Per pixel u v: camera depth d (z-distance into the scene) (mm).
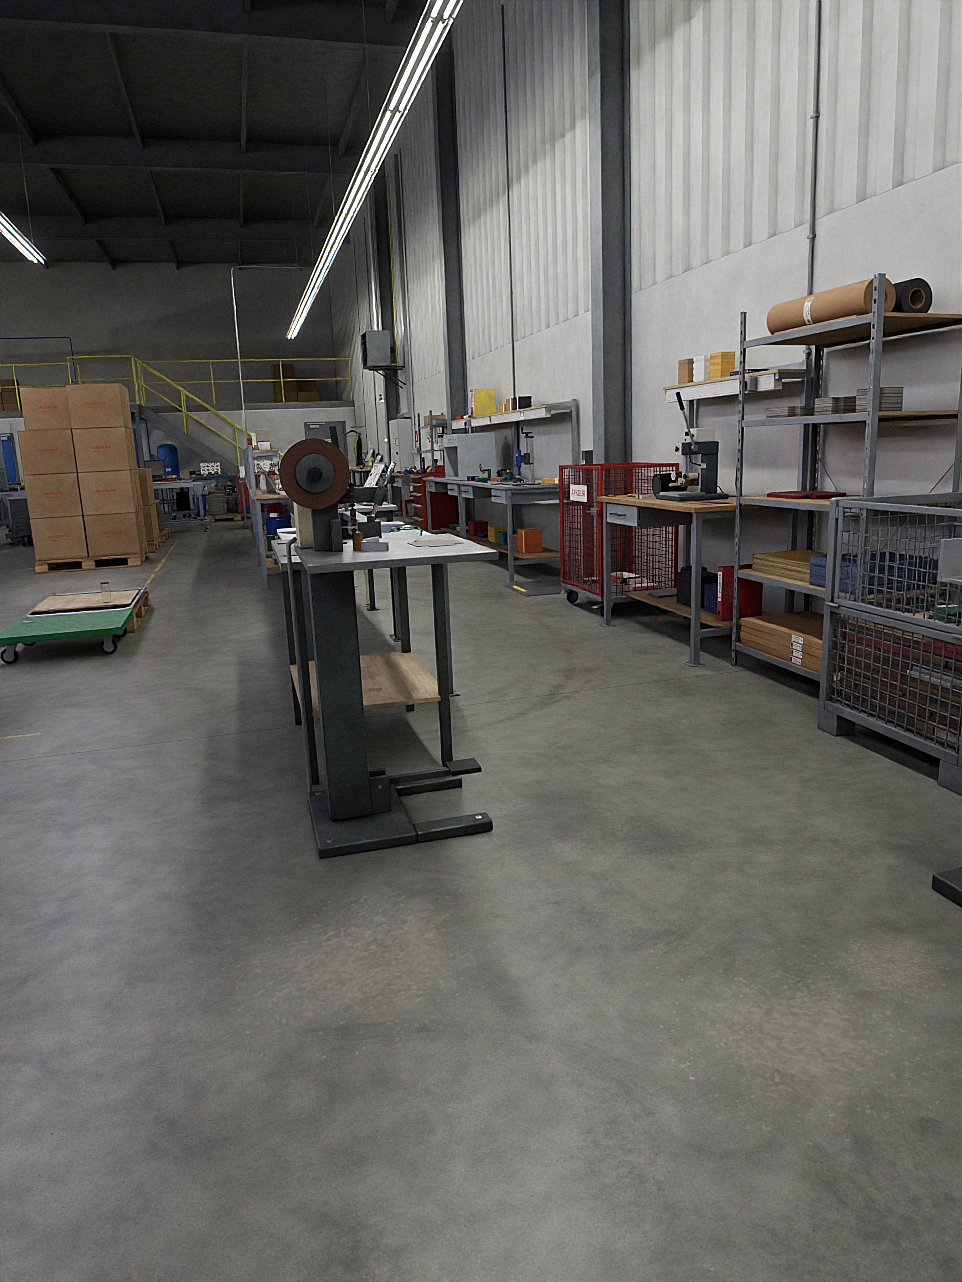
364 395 20011
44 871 2628
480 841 2731
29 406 10022
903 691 3212
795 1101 1596
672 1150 1497
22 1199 1435
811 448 4562
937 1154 1456
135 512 10264
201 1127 1589
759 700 4075
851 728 3555
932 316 3459
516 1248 1321
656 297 6142
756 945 2104
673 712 3948
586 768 3310
